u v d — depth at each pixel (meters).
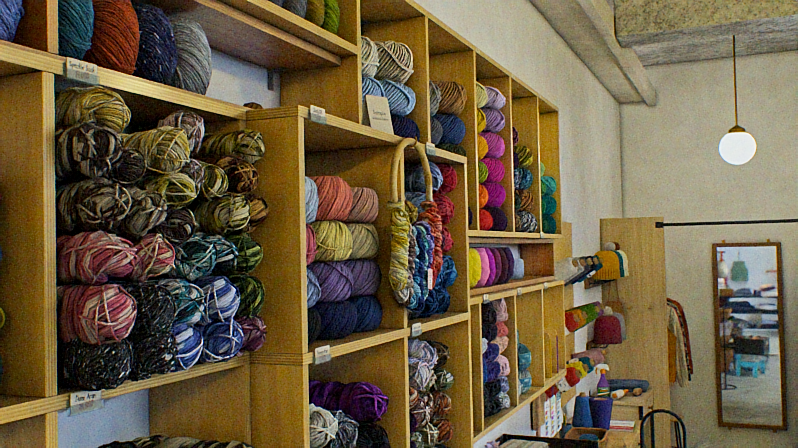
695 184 6.765
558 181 3.657
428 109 2.120
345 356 1.722
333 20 1.693
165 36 1.230
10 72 0.950
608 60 5.390
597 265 4.528
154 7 1.238
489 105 2.746
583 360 4.171
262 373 1.312
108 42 1.130
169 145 1.058
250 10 1.401
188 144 1.085
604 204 6.093
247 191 1.238
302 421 1.280
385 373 1.684
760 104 6.574
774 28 4.545
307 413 1.291
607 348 5.828
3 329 0.962
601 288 5.843
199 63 1.311
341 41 1.662
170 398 1.361
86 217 0.978
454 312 2.066
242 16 1.400
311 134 1.501
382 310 1.689
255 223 1.322
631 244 5.773
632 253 5.769
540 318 3.250
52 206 0.951
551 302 3.660
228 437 1.313
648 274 5.722
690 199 6.779
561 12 4.264
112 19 1.131
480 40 3.252
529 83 4.001
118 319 0.952
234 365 1.279
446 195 2.089
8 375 0.958
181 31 1.305
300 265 1.287
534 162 3.280
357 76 1.732
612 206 6.472
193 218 1.106
